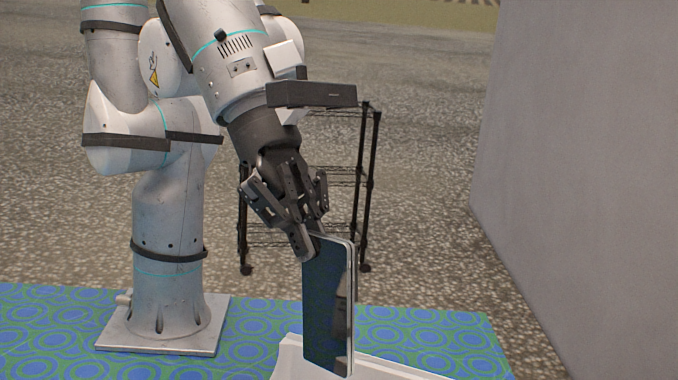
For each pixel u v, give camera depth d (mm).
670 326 1786
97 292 1313
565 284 2513
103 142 986
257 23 731
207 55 706
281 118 701
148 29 795
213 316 1240
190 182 1096
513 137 3290
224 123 758
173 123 1050
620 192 2125
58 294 1293
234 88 693
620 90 2176
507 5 3562
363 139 3085
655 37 1975
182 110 1070
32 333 1158
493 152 3629
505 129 3435
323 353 708
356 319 1298
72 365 1080
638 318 1956
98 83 1010
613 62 2242
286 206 701
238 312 1286
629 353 1994
